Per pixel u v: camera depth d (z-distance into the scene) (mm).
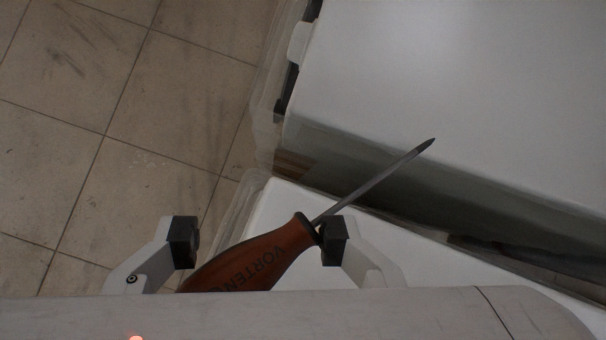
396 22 367
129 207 1158
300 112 354
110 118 1180
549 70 374
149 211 1161
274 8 1252
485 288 119
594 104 374
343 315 107
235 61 1225
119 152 1172
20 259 1121
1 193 1136
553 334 105
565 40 378
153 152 1183
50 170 1152
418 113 360
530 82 371
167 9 1227
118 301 107
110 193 1158
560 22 380
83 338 97
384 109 358
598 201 364
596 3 385
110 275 123
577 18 381
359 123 355
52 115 1168
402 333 103
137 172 1170
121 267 126
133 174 1168
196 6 1234
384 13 368
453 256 354
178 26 1224
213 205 1176
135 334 99
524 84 370
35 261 1124
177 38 1224
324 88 356
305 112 353
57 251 1134
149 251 134
